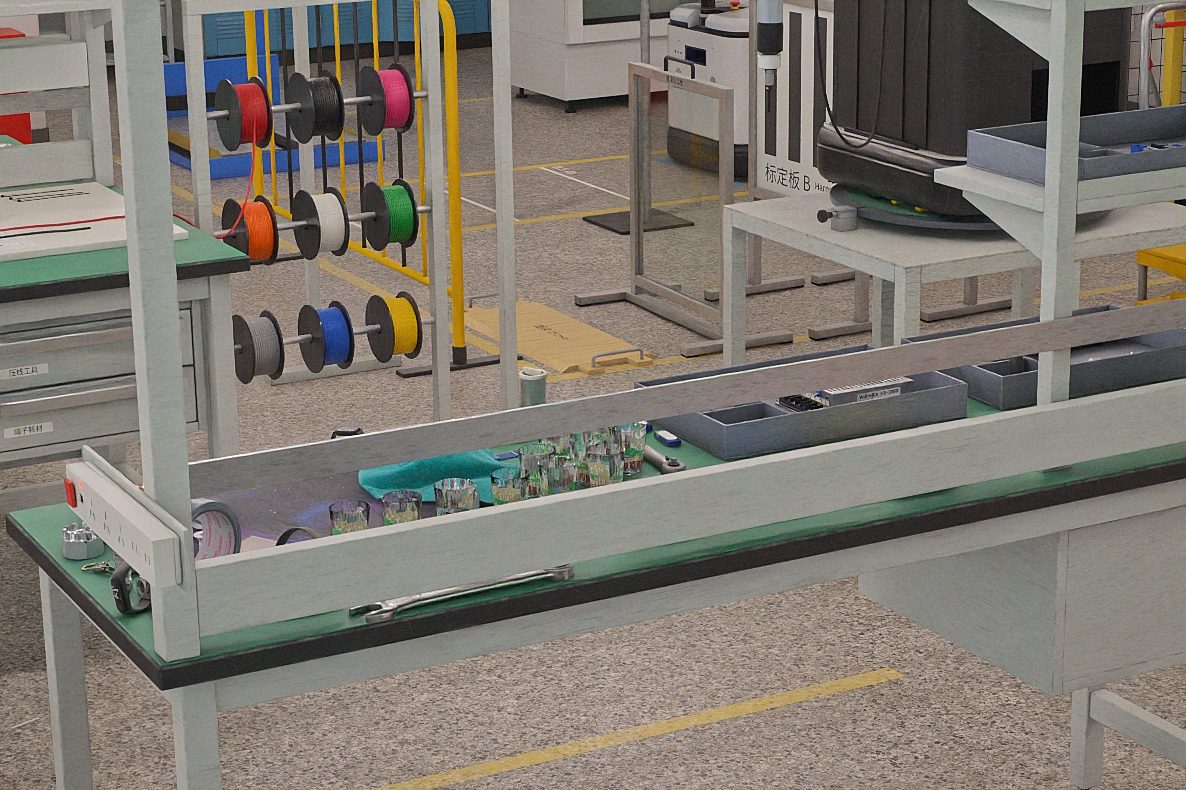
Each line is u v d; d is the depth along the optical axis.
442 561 2.854
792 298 7.508
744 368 3.651
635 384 3.567
